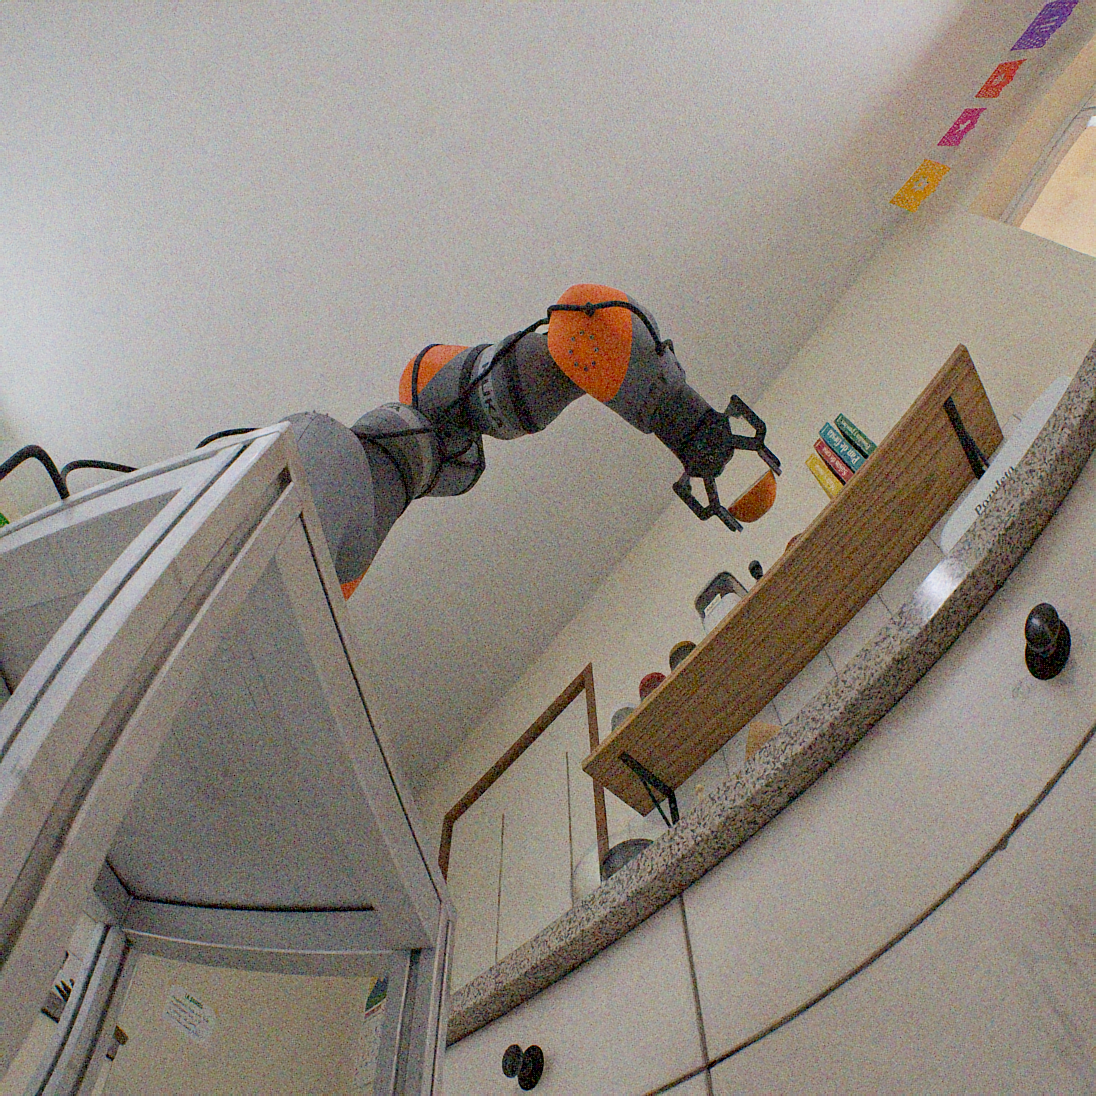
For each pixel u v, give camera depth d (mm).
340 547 685
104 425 1926
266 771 402
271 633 306
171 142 1542
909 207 1640
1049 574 352
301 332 1827
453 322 1826
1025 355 1000
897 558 1091
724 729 1261
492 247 1735
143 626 180
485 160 1631
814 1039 340
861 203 1650
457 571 2188
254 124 1550
